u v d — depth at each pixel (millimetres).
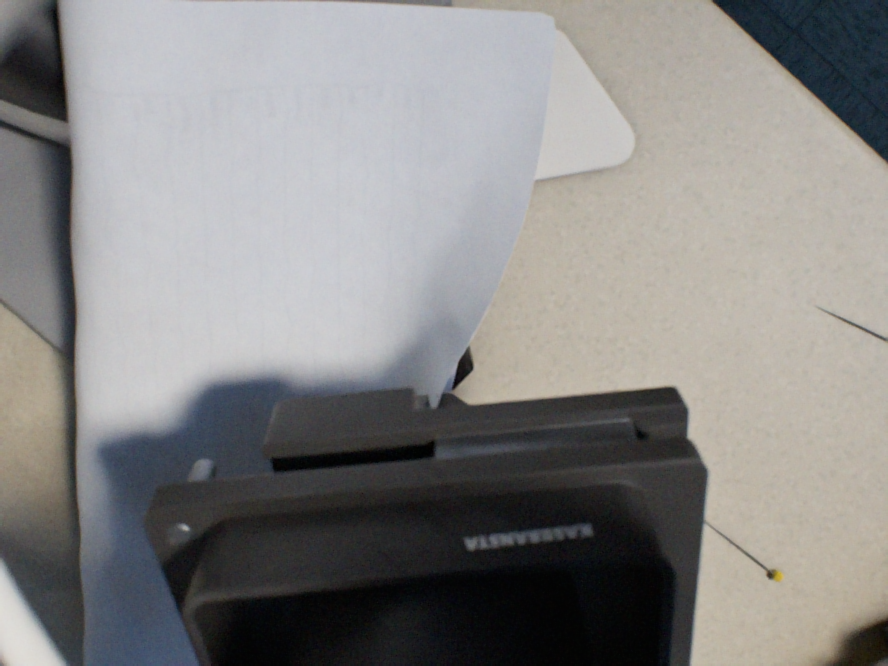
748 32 1074
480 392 252
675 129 237
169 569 146
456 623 117
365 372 241
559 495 136
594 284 245
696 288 243
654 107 237
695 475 137
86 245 197
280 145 208
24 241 244
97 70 174
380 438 153
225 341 226
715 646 259
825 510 250
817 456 248
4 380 263
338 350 241
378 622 120
